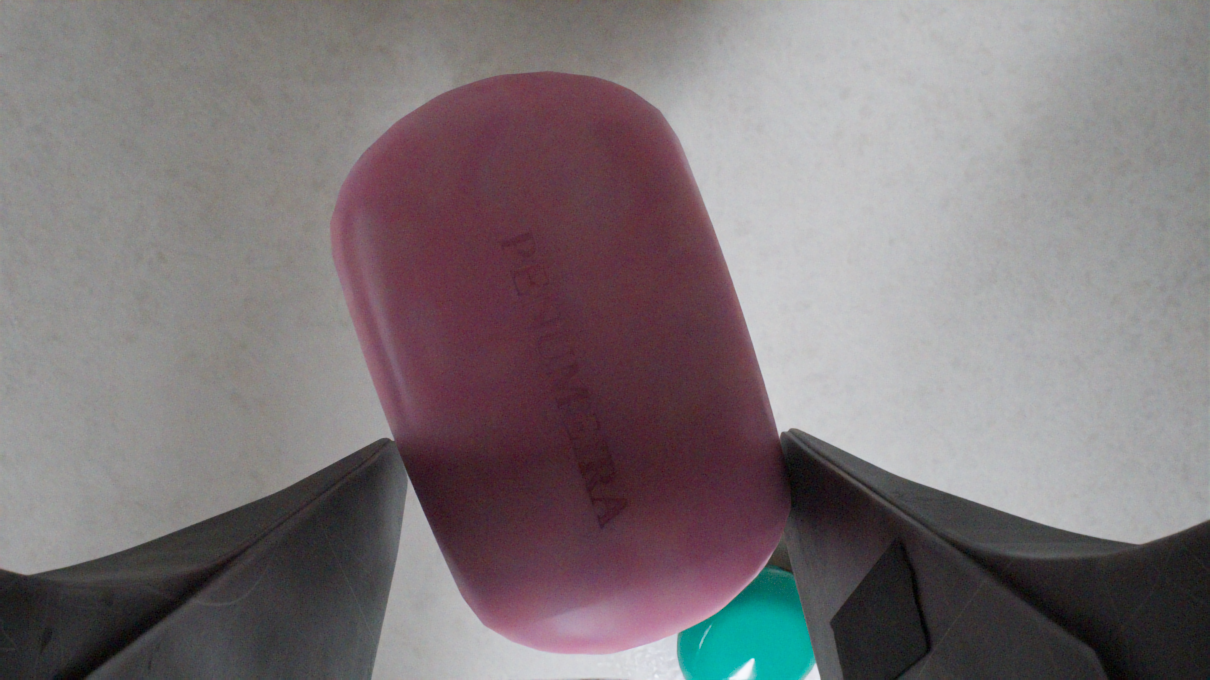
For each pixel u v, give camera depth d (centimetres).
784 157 22.6
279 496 10.9
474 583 13.4
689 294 13.2
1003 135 22.3
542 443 12.9
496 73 22.5
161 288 24.0
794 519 14.2
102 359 24.5
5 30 22.8
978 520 9.4
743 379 13.6
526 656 25.8
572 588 13.2
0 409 24.9
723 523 13.4
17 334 24.4
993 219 22.7
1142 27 21.7
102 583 6.6
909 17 21.8
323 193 23.3
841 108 22.3
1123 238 22.7
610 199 12.8
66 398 24.8
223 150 23.2
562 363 12.8
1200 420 23.6
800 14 21.9
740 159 22.7
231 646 8.5
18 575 5.6
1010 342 23.4
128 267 23.9
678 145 13.5
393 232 12.5
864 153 22.5
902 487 10.8
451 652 25.9
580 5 22.1
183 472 25.1
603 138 12.8
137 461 25.1
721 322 13.4
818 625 13.2
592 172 12.7
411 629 25.8
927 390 23.7
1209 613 5.3
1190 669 5.5
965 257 23.0
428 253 12.5
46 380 24.7
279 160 23.2
